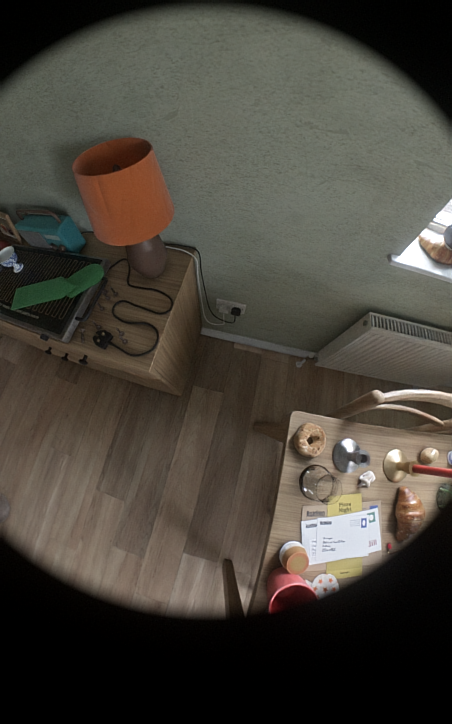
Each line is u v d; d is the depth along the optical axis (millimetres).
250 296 962
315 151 405
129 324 634
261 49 276
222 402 1281
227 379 1346
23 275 679
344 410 591
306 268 720
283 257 706
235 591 642
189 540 933
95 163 457
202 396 1301
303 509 454
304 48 258
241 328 1279
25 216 698
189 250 764
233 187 536
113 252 772
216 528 961
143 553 896
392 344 798
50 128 471
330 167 423
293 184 485
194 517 990
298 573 352
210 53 297
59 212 772
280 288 855
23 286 656
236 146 443
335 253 627
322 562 387
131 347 601
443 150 305
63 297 621
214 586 815
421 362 852
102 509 1000
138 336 616
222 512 1000
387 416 1185
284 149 421
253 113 374
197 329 1234
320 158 414
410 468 419
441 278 529
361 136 349
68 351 810
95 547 899
